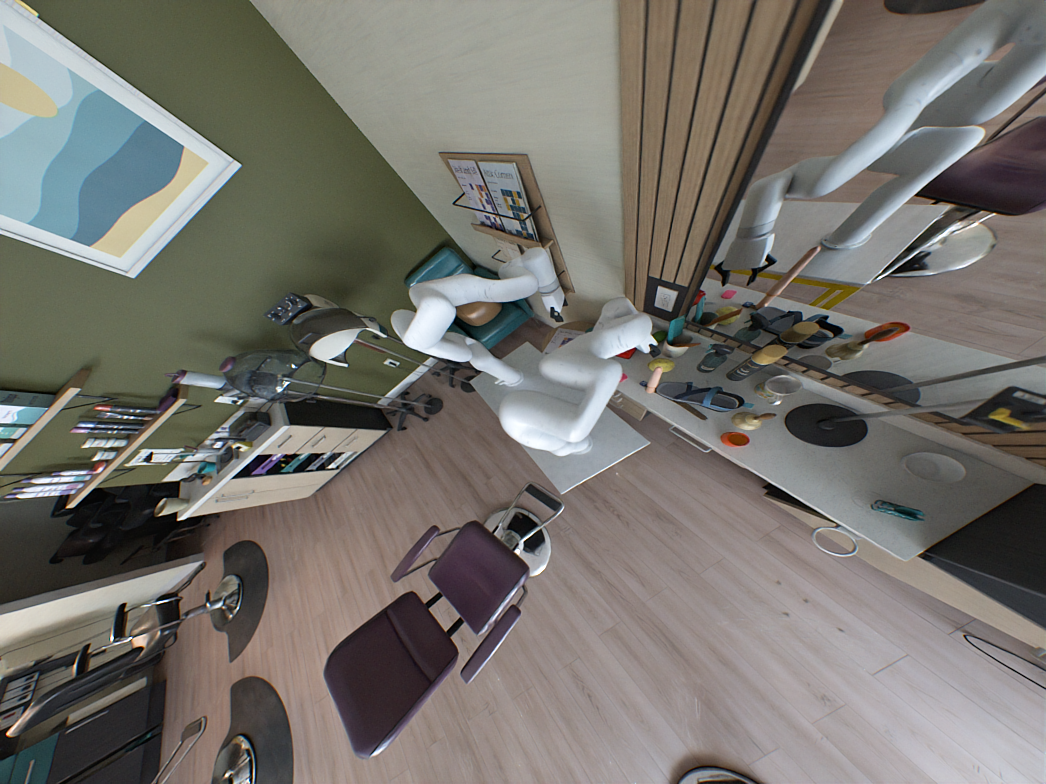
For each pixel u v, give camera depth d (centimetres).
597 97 42.9
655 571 130.9
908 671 92.7
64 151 81.3
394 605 109.7
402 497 212.2
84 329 112.0
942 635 92.6
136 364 130.6
